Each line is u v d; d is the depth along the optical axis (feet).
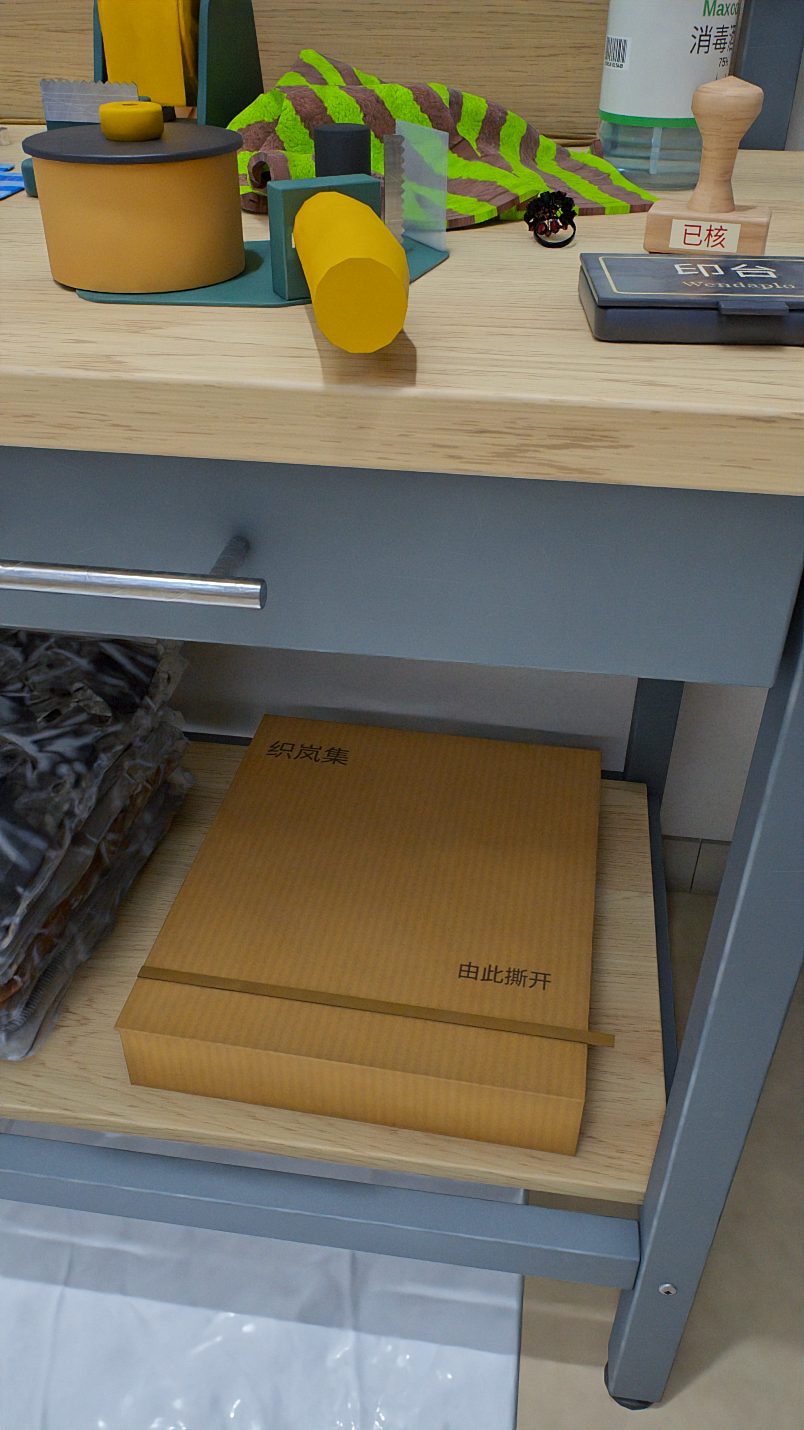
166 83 2.072
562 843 3.045
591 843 3.046
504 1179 2.513
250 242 1.721
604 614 1.473
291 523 1.461
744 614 1.444
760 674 1.492
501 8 2.590
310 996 2.596
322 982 2.637
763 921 1.743
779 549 1.384
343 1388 2.786
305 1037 2.505
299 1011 2.565
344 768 3.312
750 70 2.469
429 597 1.496
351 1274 3.024
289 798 3.196
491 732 3.963
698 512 1.371
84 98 1.904
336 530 1.458
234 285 1.511
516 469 1.227
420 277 1.577
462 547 1.446
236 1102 2.643
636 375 1.233
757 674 1.493
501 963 2.689
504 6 2.587
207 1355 2.849
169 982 2.633
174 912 2.822
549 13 2.582
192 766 3.704
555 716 3.883
